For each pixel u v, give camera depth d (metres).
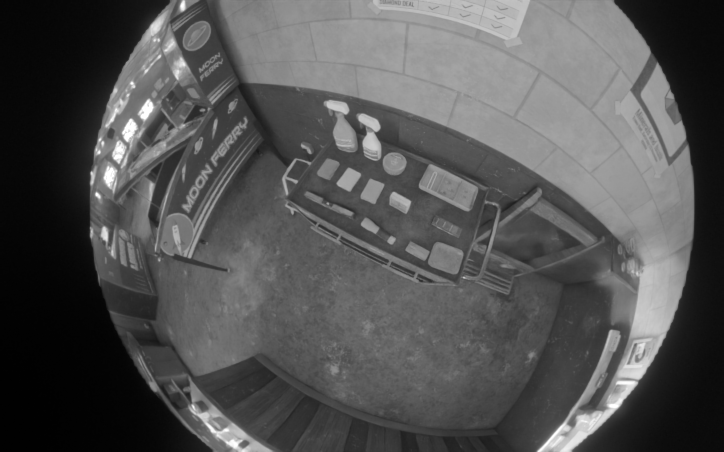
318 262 1.469
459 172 0.890
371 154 0.798
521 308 1.329
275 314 1.260
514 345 1.185
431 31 0.373
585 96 0.266
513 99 0.444
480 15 0.266
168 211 0.607
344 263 1.478
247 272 1.377
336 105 0.613
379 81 0.622
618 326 0.405
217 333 1.061
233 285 1.308
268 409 0.492
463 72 0.455
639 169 0.227
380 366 1.151
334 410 0.828
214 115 0.753
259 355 1.030
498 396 0.953
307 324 1.258
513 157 0.638
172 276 1.176
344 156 0.841
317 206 0.743
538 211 0.721
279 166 1.822
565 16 0.120
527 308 1.324
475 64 0.412
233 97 0.827
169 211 0.617
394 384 1.081
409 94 0.626
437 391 1.044
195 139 0.686
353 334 1.255
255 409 0.418
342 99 0.786
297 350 1.152
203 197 0.910
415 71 0.526
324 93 0.787
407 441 0.616
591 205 0.537
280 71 0.718
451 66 0.455
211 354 0.919
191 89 0.561
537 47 0.258
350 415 0.830
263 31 0.470
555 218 0.688
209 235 1.472
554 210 0.669
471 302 1.373
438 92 0.566
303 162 1.370
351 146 0.808
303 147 1.341
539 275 1.446
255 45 0.556
